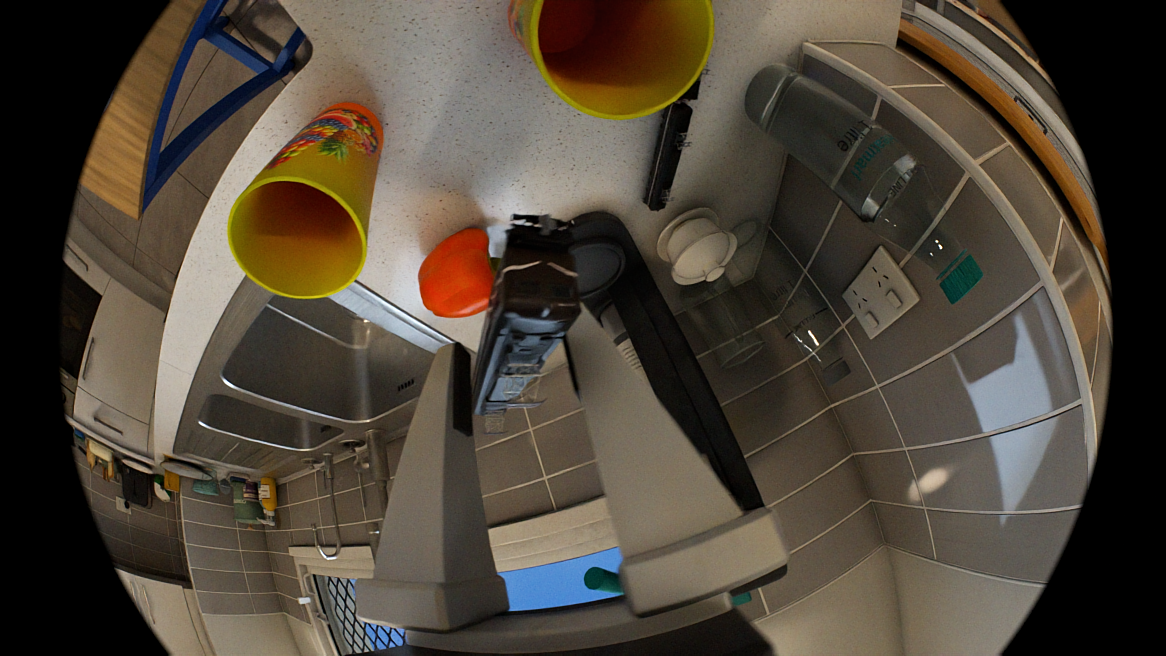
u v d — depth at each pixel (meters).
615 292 0.407
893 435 0.286
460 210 0.266
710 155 0.300
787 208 0.379
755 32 0.173
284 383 0.414
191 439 0.340
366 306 0.312
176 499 0.428
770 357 0.529
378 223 0.238
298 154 0.089
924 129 0.115
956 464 0.159
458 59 0.153
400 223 0.249
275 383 0.393
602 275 0.391
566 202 0.303
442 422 0.079
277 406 0.392
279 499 0.778
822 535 0.371
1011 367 0.086
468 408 0.092
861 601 0.278
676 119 0.219
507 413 0.644
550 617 0.052
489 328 0.075
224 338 0.227
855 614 0.270
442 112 0.183
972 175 0.087
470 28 0.136
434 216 0.259
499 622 0.051
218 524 0.509
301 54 0.414
